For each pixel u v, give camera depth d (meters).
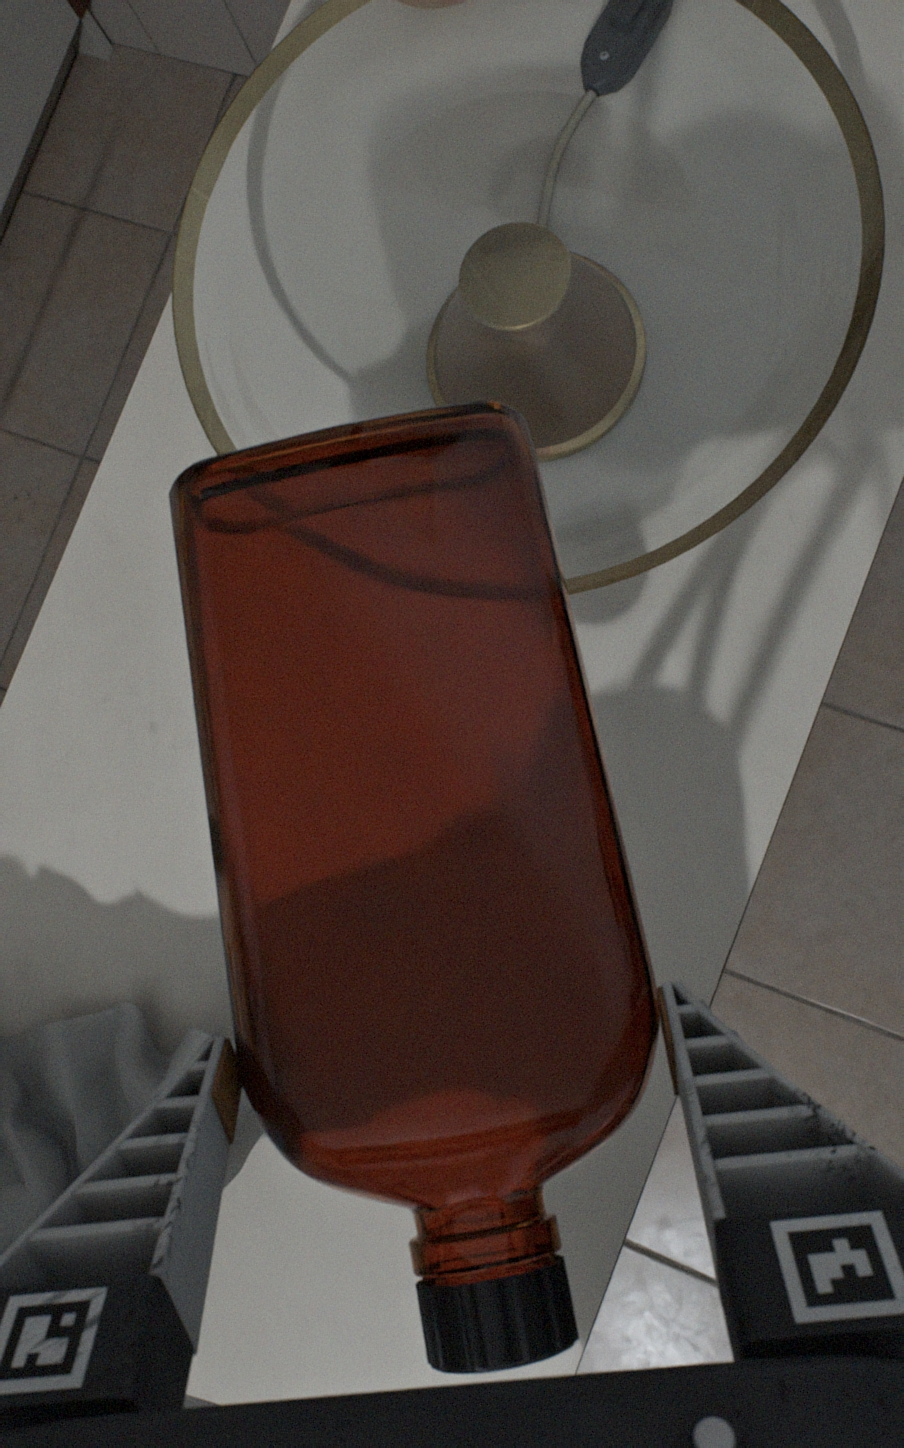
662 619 0.502
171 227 1.571
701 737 0.493
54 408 1.569
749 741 0.489
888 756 1.324
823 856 1.323
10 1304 0.215
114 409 1.552
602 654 0.505
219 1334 0.498
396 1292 0.487
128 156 1.596
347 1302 0.490
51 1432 0.187
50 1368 0.203
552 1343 0.245
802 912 1.320
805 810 1.333
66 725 0.546
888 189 0.507
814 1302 0.190
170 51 1.586
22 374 1.584
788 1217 0.204
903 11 0.516
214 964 0.519
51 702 0.548
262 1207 0.502
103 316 1.573
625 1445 0.170
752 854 0.483
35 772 0.546
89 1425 0.186
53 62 1.495
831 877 1.319
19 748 0.548
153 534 0.550
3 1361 0.206
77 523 0.557
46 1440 0.186
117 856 0.533
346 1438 0.177
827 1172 0.215
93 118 1.613
